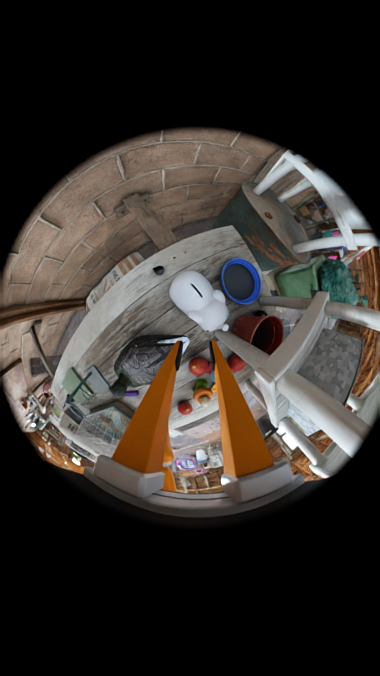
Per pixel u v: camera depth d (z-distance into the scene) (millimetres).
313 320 142
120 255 800
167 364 74
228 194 490
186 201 506
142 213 286
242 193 187
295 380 111
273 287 836
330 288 298
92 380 361
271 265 487
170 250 339
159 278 357
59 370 296
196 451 2175
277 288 847
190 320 412
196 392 405
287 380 123
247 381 531
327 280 300
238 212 290
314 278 384
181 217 742
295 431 159
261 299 433
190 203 552
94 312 323
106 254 618
